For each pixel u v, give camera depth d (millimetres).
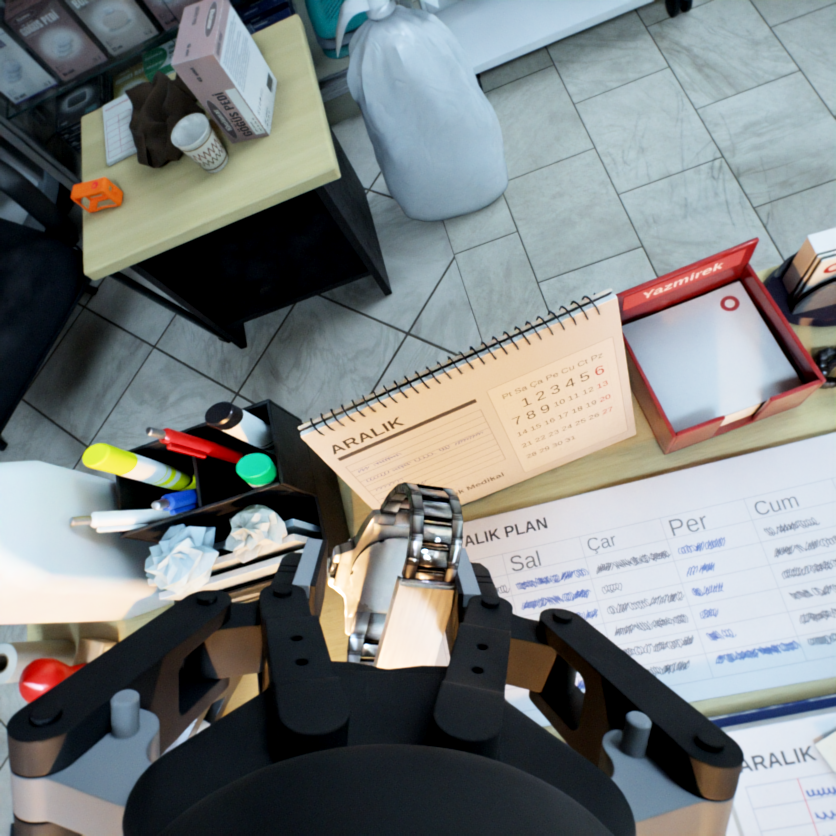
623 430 407
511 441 386
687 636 363
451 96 1110
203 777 93
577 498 407
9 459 1588
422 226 1437
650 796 105
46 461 1548
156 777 93
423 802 61
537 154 1407
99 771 100
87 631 493
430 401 337
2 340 1038
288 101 1026
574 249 1303
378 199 1501
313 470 425
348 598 206
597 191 1331
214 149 980
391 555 202
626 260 1261
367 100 1113
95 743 107
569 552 398
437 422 353
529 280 1311
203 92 926
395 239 1447
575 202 1338
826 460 371
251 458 352
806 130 1235
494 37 1412
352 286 1440
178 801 88
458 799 62
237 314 1376
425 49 1040
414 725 110
